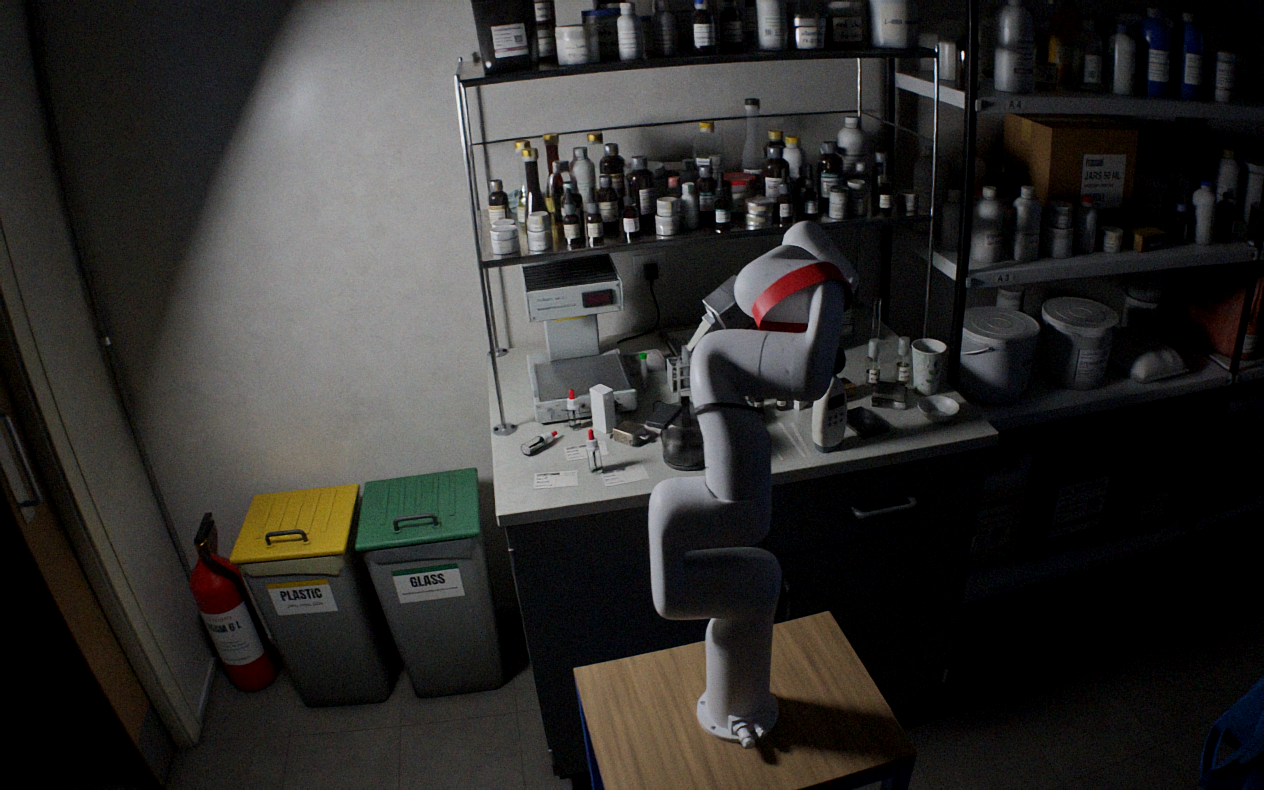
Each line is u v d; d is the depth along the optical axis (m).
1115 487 2.457
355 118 1.935
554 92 1.990
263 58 1.826
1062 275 1.928
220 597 2.209
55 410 1.724
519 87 1.971
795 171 1.907
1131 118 2.247
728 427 1.055
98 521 1.867
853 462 1.673
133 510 2.111
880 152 1.864
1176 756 1.860
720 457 1.070
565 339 2.004
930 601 1.910
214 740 2.196
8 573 2.901
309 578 2.092
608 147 1.910
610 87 2.006
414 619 2.206
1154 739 1.929
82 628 1.790
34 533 1.649
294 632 2.173
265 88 1.859
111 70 1.754
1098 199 2.044
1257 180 2.146
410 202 2.051
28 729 2.171
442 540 2.087
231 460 2.274
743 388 1.091
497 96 1.972
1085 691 2.132
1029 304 2.477
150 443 2.207
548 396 1.863
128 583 1.971
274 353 2.161
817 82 2.076
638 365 2.048
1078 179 2.012
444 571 2.144
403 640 2.236
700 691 1.335
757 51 1.627
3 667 2.415
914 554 1.830
